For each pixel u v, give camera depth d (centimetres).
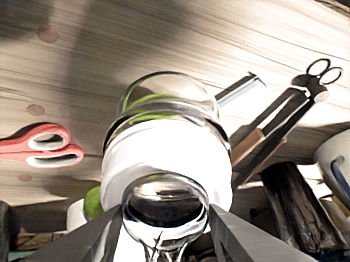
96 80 28.9
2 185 40.7
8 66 26.0
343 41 30.3
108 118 33.5
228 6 25.0
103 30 24.8
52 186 43.2
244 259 9.0
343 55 31.9
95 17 23.8
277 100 36.1
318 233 40.4
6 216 43.2
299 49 30.1
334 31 29.0
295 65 31.8
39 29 23.7
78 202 47.9
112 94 30.7
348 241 49.2
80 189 45.2
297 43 29.4
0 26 23.0
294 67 32.1
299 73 32.9
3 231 41.5
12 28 23.3
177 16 24.9
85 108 31.7
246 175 46.7
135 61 27.9
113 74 28.7
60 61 26.5
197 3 24.3
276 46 29.3
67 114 31.9
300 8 26.3
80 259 8.4
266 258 8.5
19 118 31.2
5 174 38.8
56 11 22.8
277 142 40.3
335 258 40.3
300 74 33.1
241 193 56.7
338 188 43.5
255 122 38.9
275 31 27.8
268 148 42.0
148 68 28.8
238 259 9.6
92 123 33.8
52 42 24.8
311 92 33.5
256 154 45.7
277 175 47.6
